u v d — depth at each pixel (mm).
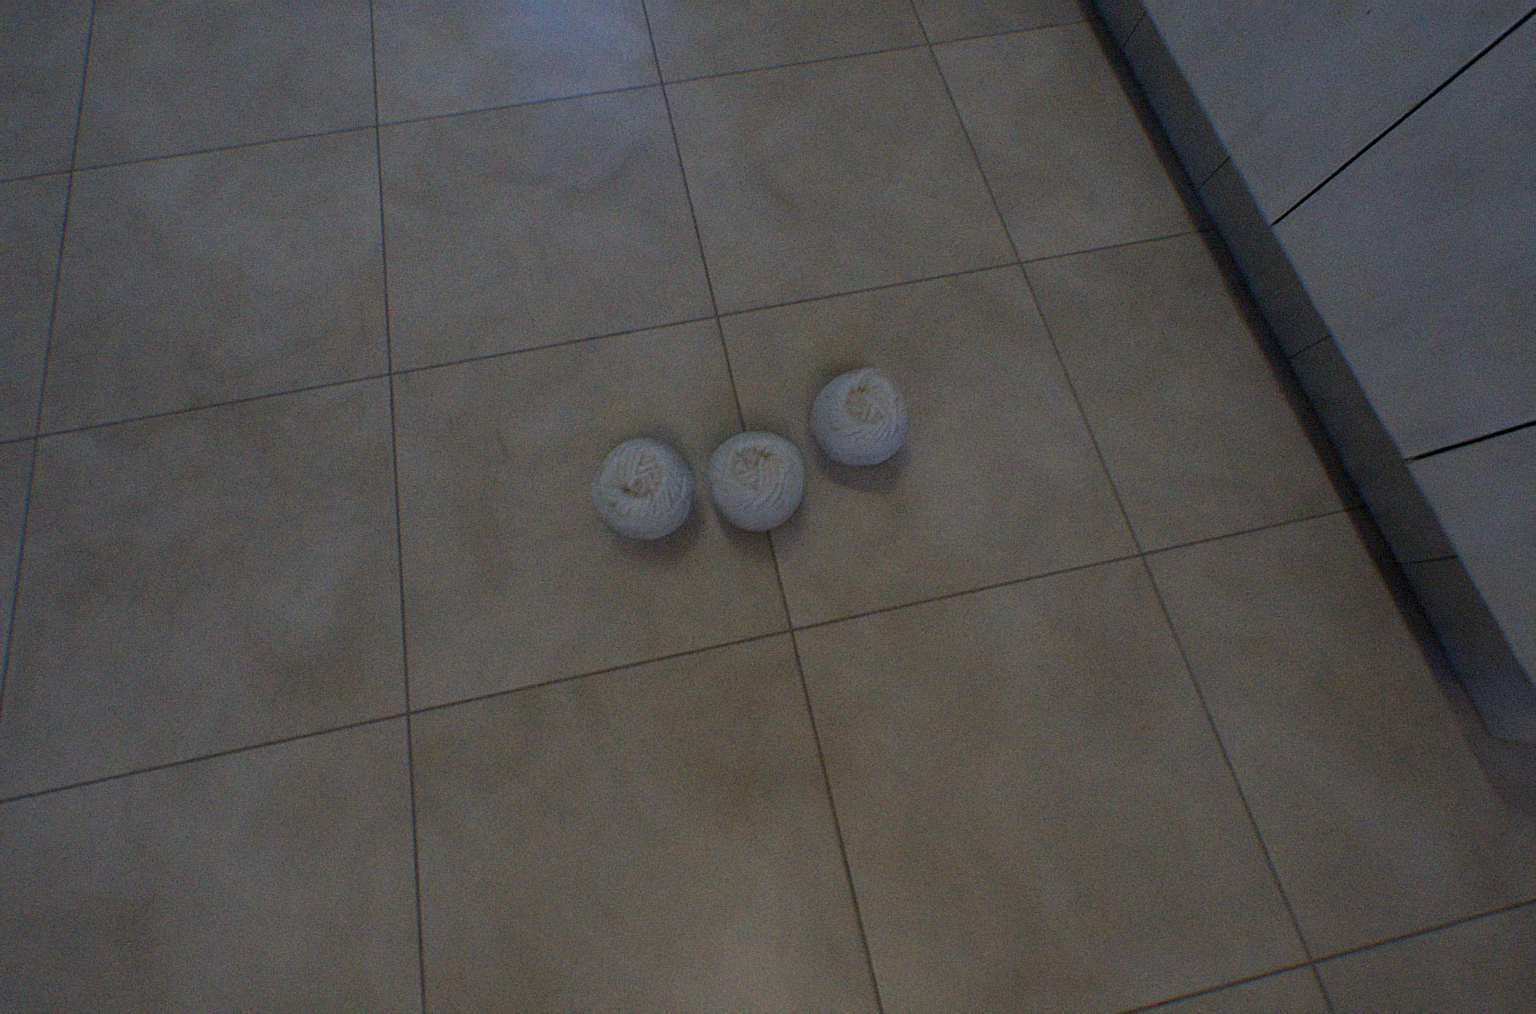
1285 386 692
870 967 522
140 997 510
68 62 815
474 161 774
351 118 792
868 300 720
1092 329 712
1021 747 576
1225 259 743
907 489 650
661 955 523
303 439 659
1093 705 588
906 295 722
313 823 550
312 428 663
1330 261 581
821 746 574
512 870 540
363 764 565
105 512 633
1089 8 868
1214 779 569
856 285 726
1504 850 554
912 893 539
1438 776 572
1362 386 577
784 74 824
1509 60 437
